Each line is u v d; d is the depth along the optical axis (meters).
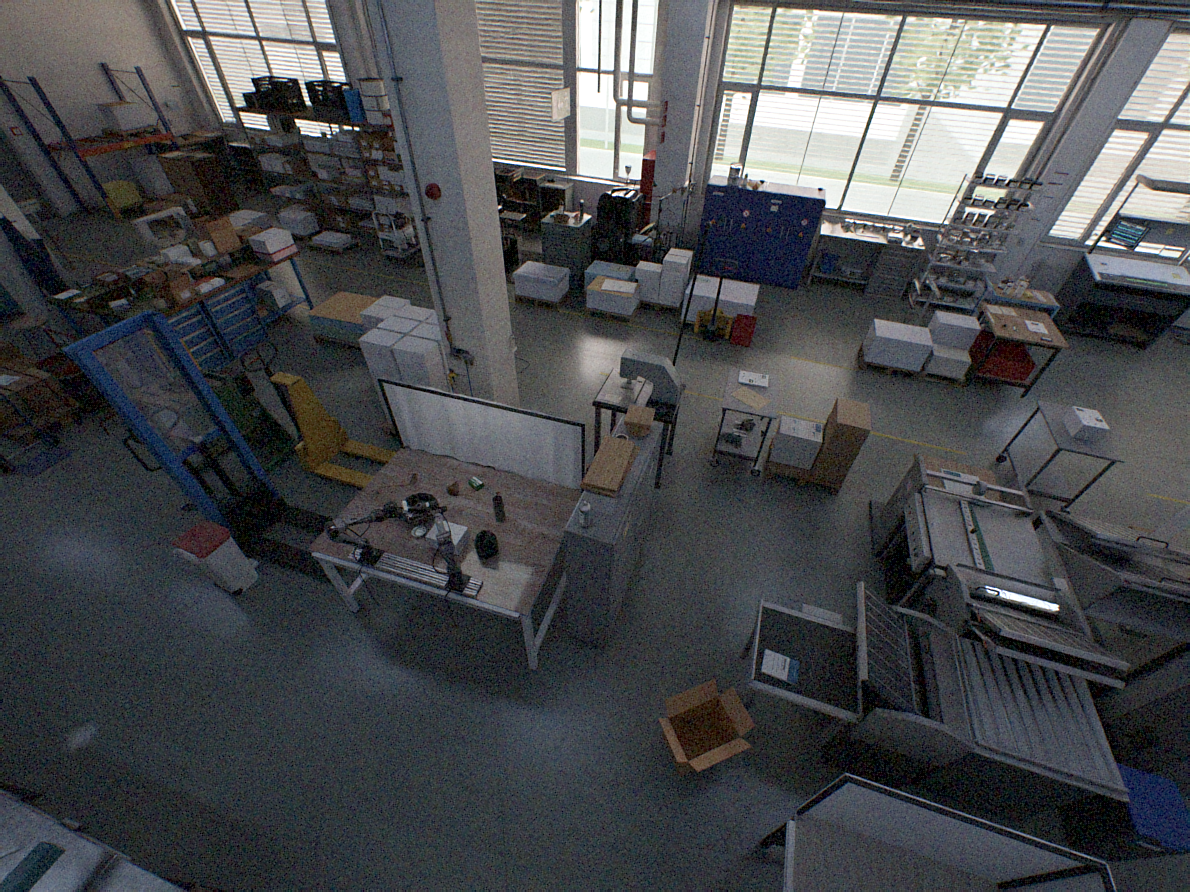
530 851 2.891
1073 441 4.581
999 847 2.019
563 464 3.687
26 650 3.595
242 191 11.092
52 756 3.127
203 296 5.759
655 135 8.654
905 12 6.887
